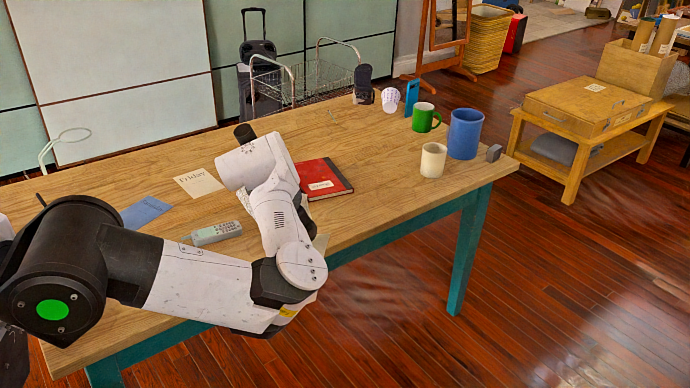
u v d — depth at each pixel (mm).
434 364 1998
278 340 2071
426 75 4557
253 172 882
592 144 2695
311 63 3884
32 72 2751
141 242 622
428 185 1662
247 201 1513
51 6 2664
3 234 639
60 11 2698
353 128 1981
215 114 3524
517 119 3026
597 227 2770
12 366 676
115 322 1151
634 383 1958
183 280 627
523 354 2052
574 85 3104
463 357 2031
